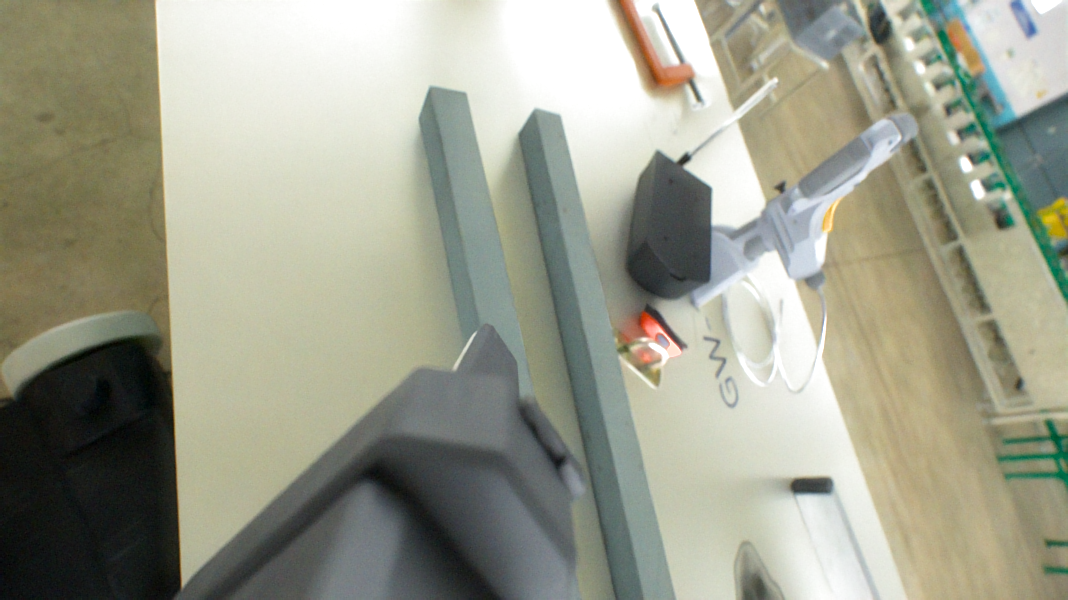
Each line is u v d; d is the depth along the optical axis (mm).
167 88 280
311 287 296
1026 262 4176
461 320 350
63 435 599
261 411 259
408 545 61
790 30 2520
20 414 606
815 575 543
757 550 491
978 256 4456
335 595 50
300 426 268
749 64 3286
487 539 70
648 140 620
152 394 678
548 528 70
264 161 302
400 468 66
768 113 3180
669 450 455
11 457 590
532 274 416
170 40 290
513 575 72
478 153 369
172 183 267
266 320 274
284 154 312
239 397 255
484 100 448
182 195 268
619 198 537
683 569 418
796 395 653
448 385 81
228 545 97
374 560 56
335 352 293
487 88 456
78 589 590
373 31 391
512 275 401
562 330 410
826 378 732
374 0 402
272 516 84
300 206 308
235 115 300
